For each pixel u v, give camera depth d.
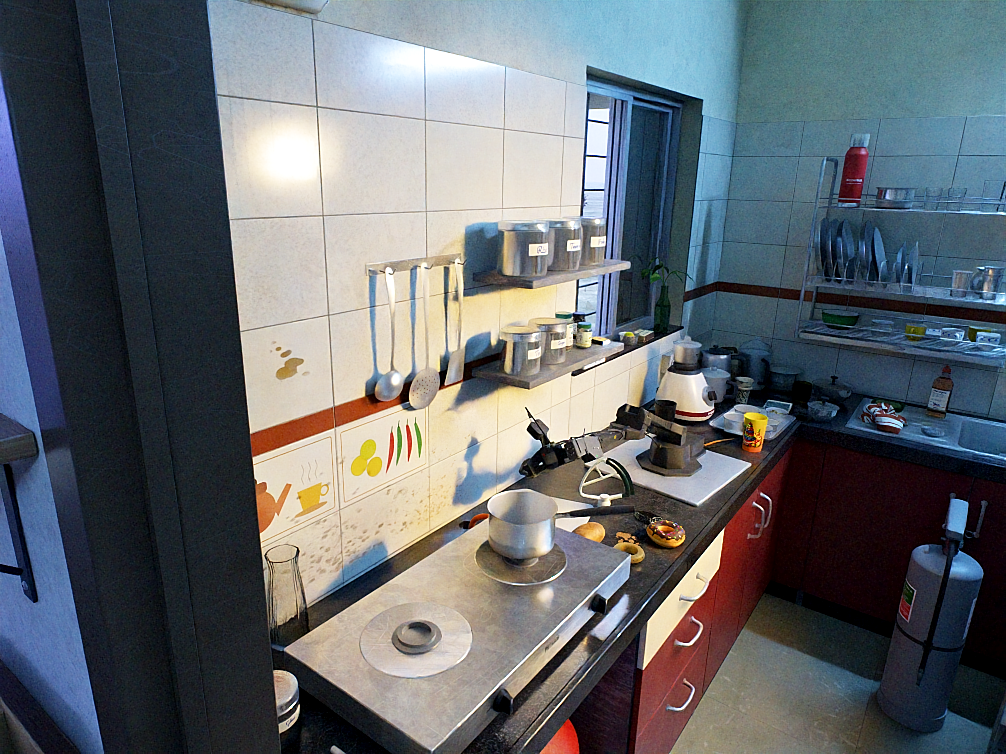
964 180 2.625
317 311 1.322
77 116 0.365
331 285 1.338
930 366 2.837
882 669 2.492
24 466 0.469
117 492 0.423
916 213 2.745
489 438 1.911
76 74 0.361
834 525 2.674
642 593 1.533
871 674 2.465
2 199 0.373
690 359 2.610
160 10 0.389
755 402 2.887
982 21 2.492
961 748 2.148
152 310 0.419
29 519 0.491
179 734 0.496
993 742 1.989
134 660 0.455
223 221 0.446
